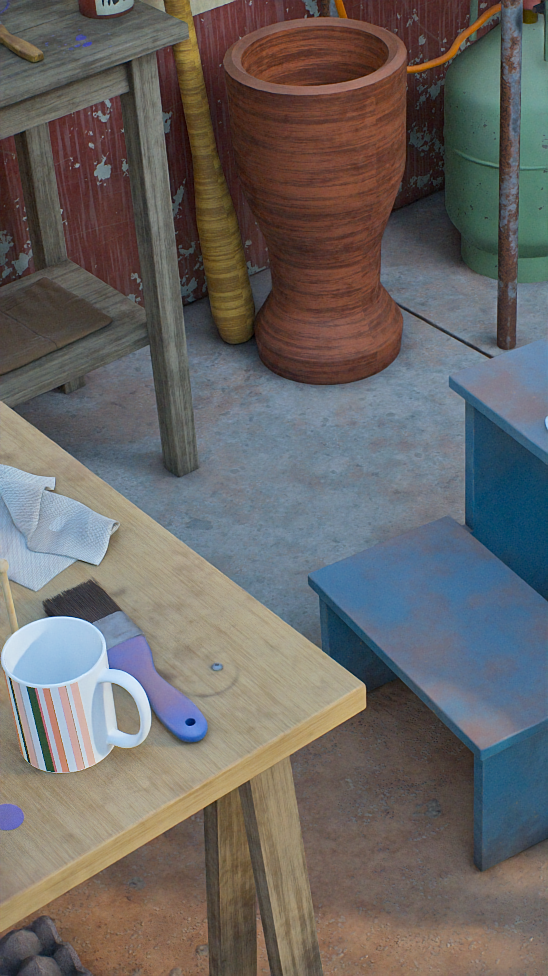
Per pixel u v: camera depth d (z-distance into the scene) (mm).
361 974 2246
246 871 1782
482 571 2470
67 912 2351
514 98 3032
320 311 3215
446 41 3642
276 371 3297
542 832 2378
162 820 1446
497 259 3491
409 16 3549
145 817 1433
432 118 3713
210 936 1841
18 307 3017
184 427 3022
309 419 3183
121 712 1527
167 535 1713
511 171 3110
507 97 3032
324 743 2565
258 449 3121
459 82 3336
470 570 2473
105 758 1486
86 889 2380
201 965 2271
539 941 2270
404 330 3393
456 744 2548
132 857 2419
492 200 3387
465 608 2412
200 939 2304
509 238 3185
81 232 3280
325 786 2500
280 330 3258
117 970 2273
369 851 2402
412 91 3644
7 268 3212
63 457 1823
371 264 3201
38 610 1638
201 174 3220
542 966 2239
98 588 1634
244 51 3069
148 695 1524
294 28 3130
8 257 3203
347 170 3005
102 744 1476
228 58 3032
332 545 2902
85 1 2638
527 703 2263
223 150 3403
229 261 3286
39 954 2278
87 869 1415
